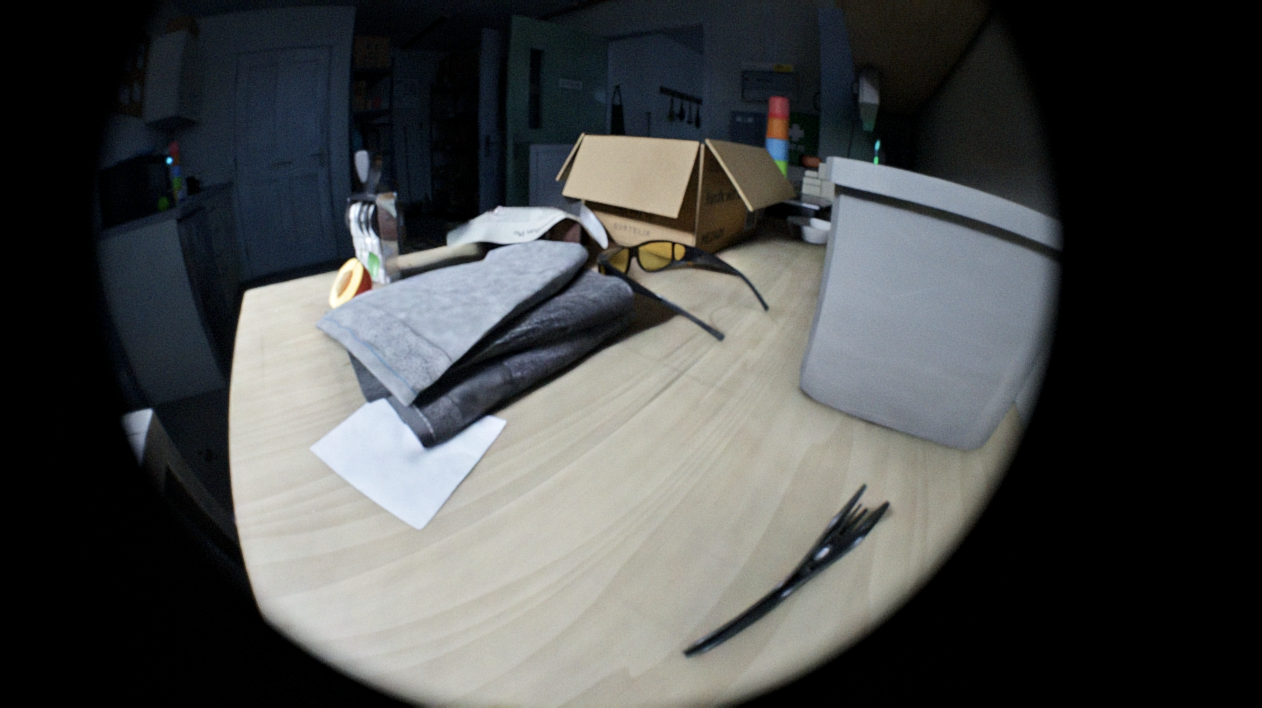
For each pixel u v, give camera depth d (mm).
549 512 124
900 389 133
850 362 158
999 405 76
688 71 4355
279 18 1900
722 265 369
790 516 107
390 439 153
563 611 77
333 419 157
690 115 4595
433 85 4676
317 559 74
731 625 60
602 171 482
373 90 4064
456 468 142
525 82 2519
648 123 3867
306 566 68
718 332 261
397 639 53
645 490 136
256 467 104
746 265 439
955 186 94
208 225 1254
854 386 156
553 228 448
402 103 4411
